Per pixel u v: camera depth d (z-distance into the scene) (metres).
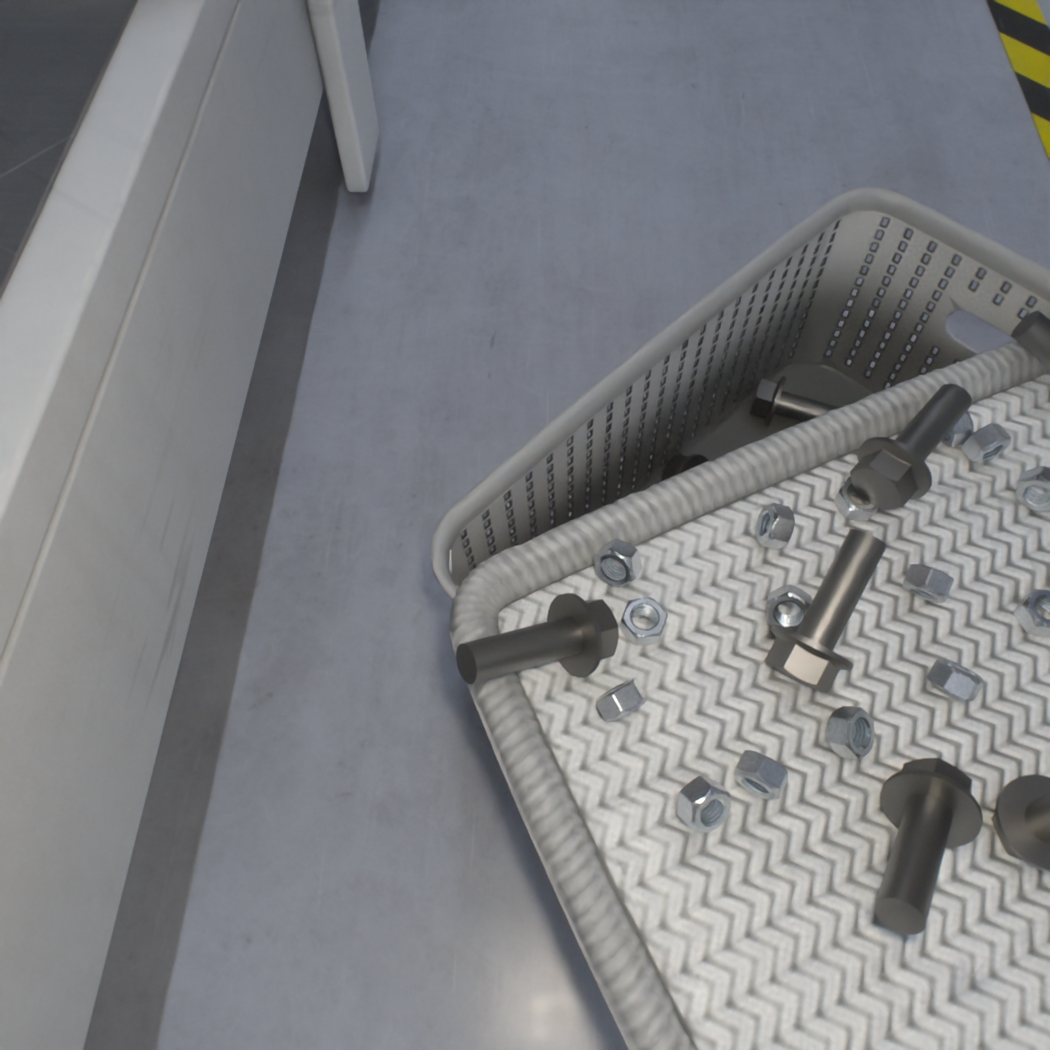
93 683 0.334
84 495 0.323
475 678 0.332
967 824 0.321
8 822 0.283
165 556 0.394
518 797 0.342
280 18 0.531
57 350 0.307
